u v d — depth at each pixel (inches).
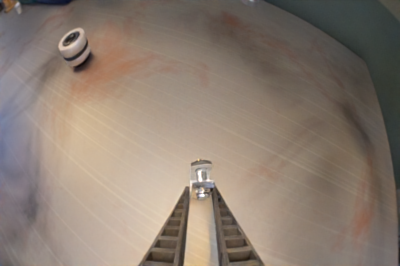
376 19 10.56
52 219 5.93
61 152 7.41
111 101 8.97
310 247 6.17
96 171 7.20
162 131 8.34
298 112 9.44
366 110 10.26
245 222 6.69
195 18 13.03
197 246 6.21
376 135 9.23
